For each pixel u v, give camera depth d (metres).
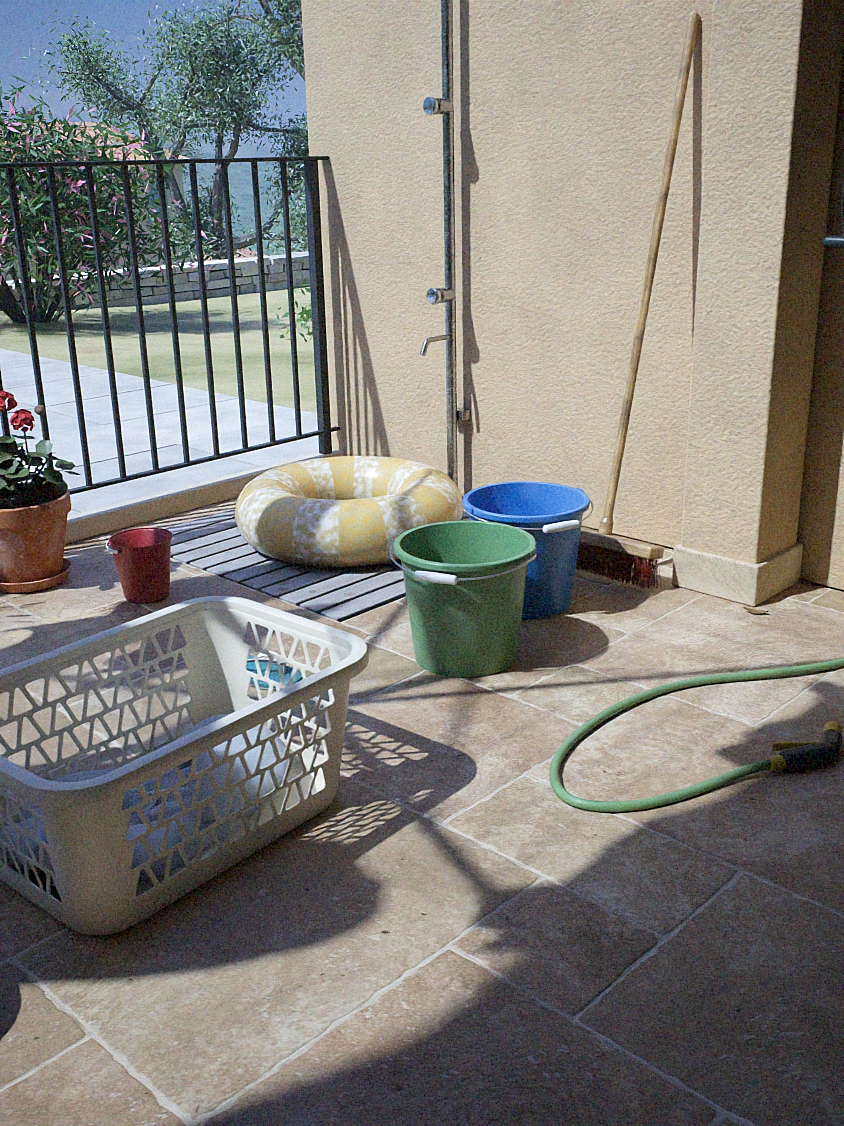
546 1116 1.257
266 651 1.966
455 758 2.002
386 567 2.924
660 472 2.986
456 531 2.450
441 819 1.820
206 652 2.021
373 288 3.551
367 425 3.735
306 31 3.466
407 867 1.700
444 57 3.046
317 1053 1.352
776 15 2.255
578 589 2.759
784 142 2.309
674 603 2.662
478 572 2.205
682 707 2.166
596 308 2.993
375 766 1.982
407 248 3.407
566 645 2.449
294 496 2.942
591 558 2.824
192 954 1.524
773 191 2.352
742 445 2.553
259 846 1.740
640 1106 1.267
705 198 2.461
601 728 2.098
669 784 1.906
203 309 3.346
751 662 2.349
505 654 2.321
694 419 2.621
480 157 3.130
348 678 1.744
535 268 3.097
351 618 2.619
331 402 3.831
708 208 2.462
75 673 2.367
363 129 3.407
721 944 1.521
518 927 1.563
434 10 3.110
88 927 1.549
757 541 2.591
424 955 1.513
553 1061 1.332
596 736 2.066
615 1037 1.366
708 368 2.562
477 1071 1.320
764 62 2.296
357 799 1.881
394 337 3.543
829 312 2.561
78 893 1.520
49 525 2.777
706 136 2.423
